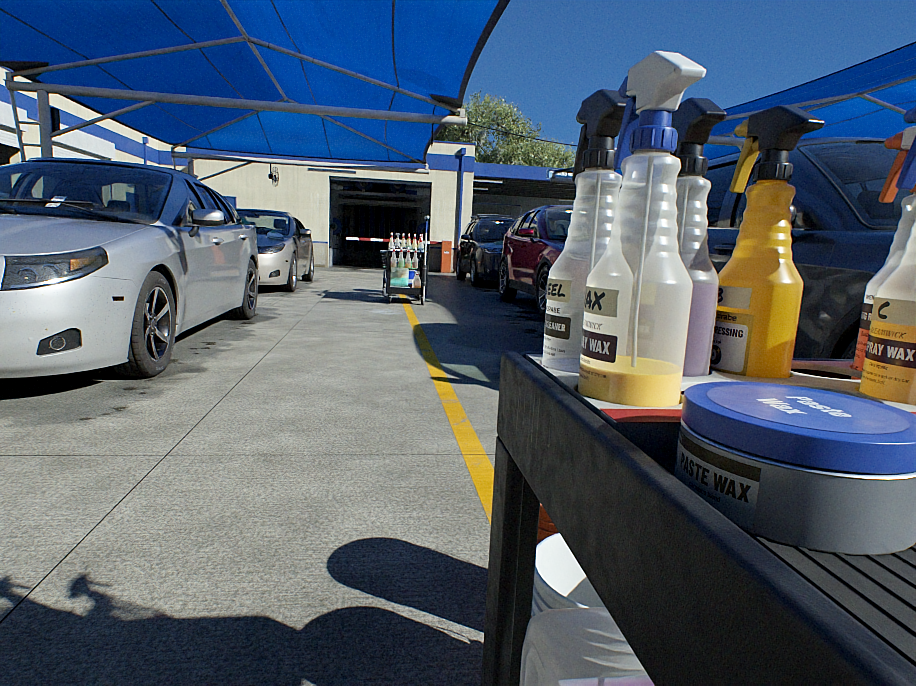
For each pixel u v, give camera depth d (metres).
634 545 0.330
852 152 3.711
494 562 0.701
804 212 3.082
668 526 0.293
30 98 13.856
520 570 0.730
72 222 3.559
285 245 9.634
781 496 0.302
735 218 3.745
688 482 0.350
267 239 9.657
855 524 0.293
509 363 0.649
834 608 0.206
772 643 0.216
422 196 21.781
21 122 8.036
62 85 8.004
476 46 5.992
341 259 23.668
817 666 0.194
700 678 0.262
